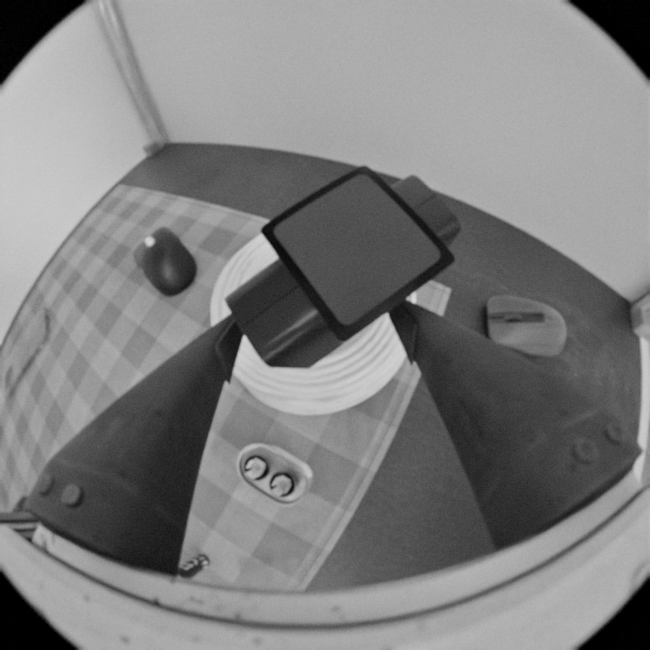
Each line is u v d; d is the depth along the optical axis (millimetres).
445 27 135
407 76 208
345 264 78
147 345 254
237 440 213
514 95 164
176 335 257
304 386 176
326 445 209
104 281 299
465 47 146
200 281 283
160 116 398
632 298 237
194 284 282
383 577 158
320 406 195
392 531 176
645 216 150
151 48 234
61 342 263
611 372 210
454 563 157
